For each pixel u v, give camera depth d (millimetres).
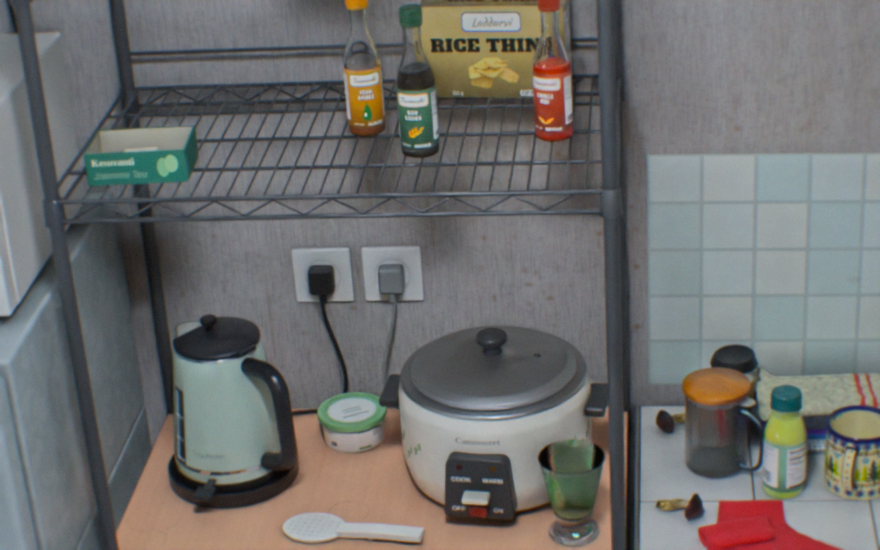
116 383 2613
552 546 2391
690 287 2628
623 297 2604
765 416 2558
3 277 2223
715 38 2463
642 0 2451
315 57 2534
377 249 2642
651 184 2565
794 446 2412
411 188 2605
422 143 2240
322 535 2433
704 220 2580
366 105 2306
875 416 2462
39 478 2274
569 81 2248
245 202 2641
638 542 2388
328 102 2533
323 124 2576
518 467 2404
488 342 2444
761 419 2601
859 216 2553
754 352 2595
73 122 2496
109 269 2588
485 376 2420
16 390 2198
